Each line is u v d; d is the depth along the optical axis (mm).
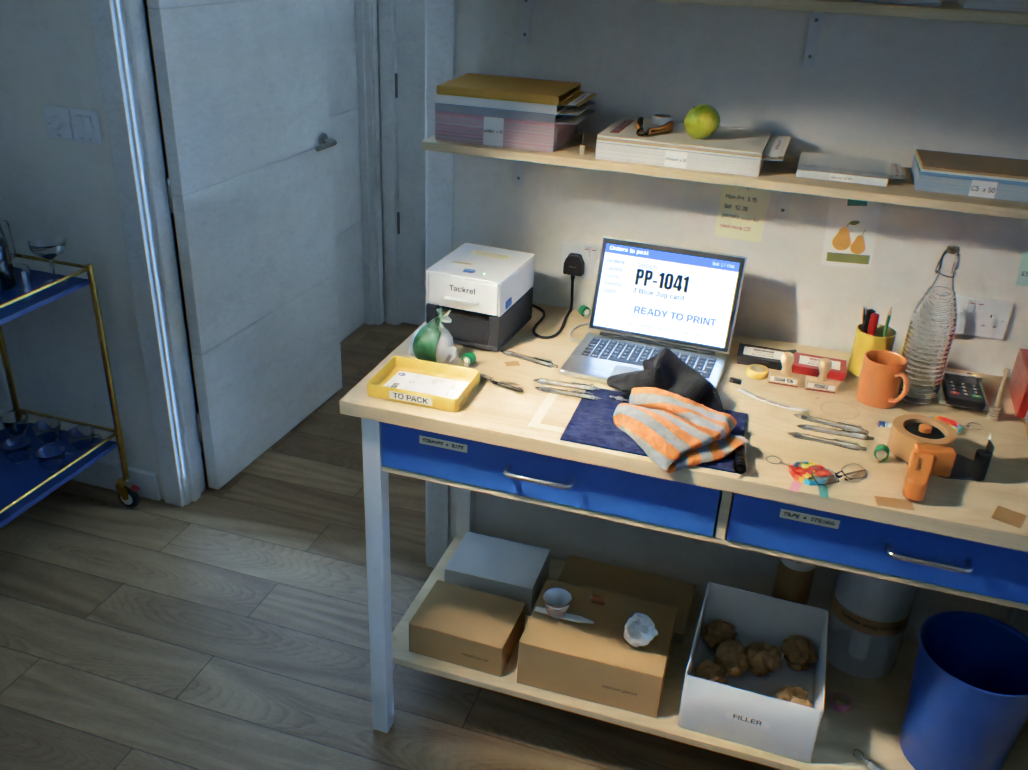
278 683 2337
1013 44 1772
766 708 1902
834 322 2104
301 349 3424
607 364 1958
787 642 2167
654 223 2138
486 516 2650
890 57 1846
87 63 2431
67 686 2300
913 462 1582
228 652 2427
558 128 1915
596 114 2074
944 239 1957
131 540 2837
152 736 2172
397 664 2202
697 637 2144
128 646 2432
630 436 1674
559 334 2123
